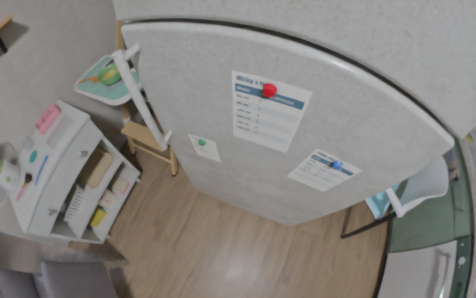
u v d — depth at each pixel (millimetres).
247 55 225
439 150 155
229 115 358
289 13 152
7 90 303
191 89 334
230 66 253
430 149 170
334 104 228
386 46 120
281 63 214
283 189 561
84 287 403
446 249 293
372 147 251
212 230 1049
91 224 820
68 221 634
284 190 565
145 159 1290
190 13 193
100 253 897
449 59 65
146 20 243
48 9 324
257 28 206
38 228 367
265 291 844
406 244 661
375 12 99
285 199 633
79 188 709
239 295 834
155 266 906
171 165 1161
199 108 378
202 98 345
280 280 878
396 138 206
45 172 420
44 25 358
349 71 176
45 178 409
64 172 502
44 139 496
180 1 179
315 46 188
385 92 166
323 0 121
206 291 845
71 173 540
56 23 420
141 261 913
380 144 235
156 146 1010
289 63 209
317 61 188
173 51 264
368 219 1042
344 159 314
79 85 617
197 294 831
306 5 135
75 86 613
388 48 120
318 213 630
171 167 1263
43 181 402
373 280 780
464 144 345
